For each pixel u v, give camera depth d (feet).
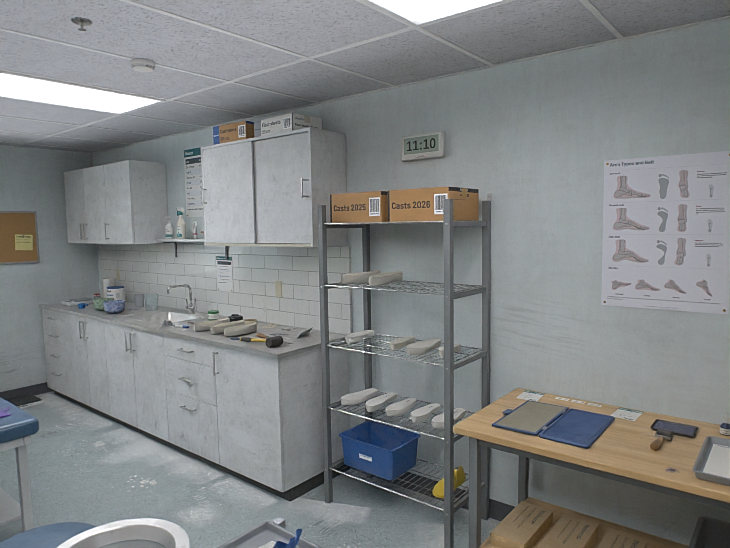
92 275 18.460
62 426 14.382
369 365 10.973
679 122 7.315
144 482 11.137
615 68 7.770
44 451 12.752
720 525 6.836
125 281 17.314
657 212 7.567
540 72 8.462
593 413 7.650
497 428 7.268
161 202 15.349
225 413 11.052
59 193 17.513
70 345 15.697
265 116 12.582
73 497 10.529
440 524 9.417
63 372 16.187
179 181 15.036
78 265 18.082
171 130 14.319
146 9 6.369
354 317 11.326
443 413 9.183
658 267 7.614
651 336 7.751
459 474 9.343
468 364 9.694
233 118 12.907
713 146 7.088
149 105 11.207
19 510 8.676
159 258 15.893
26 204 16.767
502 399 8.465
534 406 7.993
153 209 15.167
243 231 11.778
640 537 7.663
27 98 10.393
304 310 12.168
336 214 9.747
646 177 7.620
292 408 10.219
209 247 14.269
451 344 8.258
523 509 8.146
